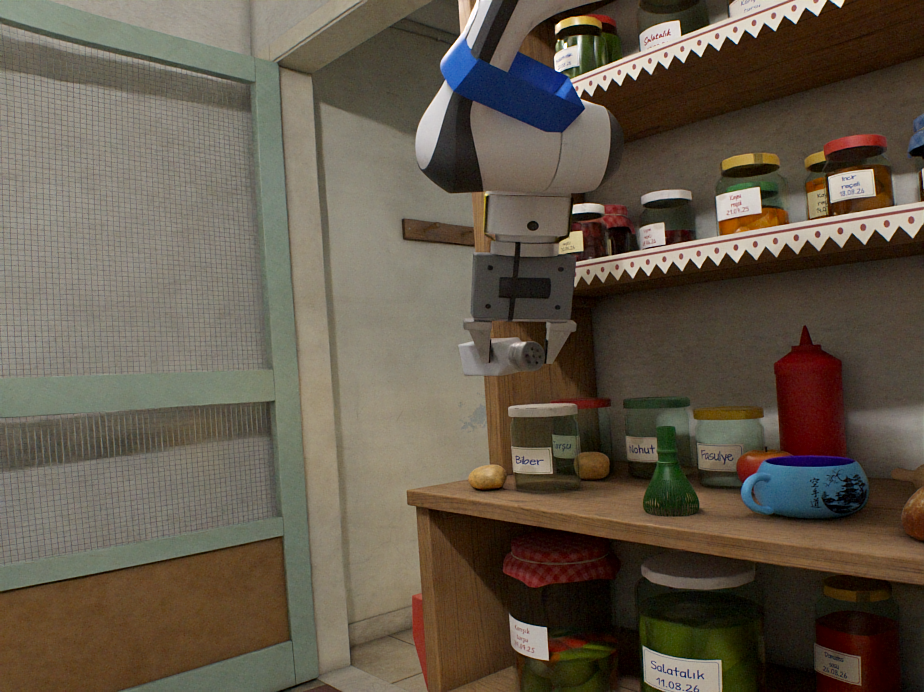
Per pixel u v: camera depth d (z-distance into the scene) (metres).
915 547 0.597
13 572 1.526
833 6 0.752
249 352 2.135
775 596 1.073
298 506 2.029
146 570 1.739
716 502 0.848
